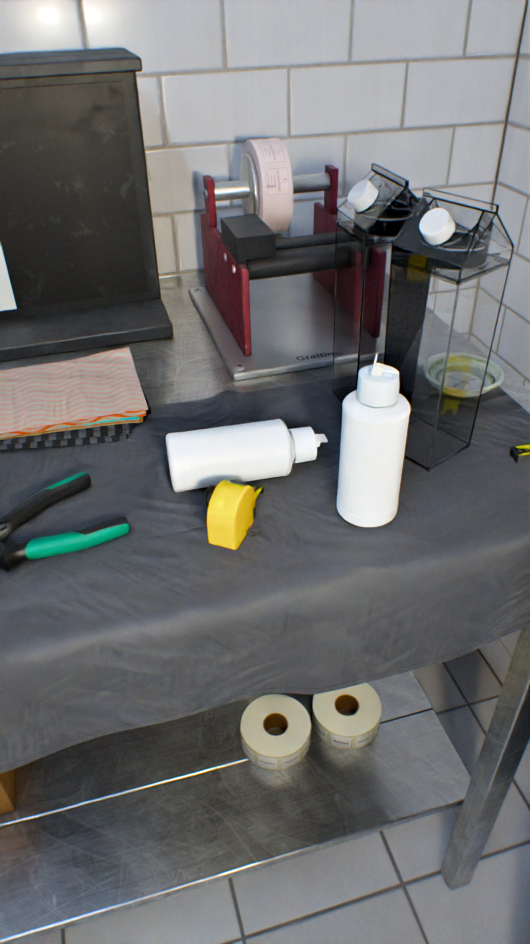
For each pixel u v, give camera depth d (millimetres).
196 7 930
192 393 815
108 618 528
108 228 921
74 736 568
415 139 1122
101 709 560
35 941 1126
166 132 1013
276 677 602
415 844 1241
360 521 604
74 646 513
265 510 634
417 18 1014
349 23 993
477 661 1570
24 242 902
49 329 926
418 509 630
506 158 1165
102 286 966
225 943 1120
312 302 1005
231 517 567
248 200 932
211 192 903
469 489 651
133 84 834
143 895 956
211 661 562
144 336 928
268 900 1171
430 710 1189
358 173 1130
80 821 1043
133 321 940
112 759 1127
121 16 912
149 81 966
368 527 610
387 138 1108
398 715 1182
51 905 947
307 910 1156
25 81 801
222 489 578
